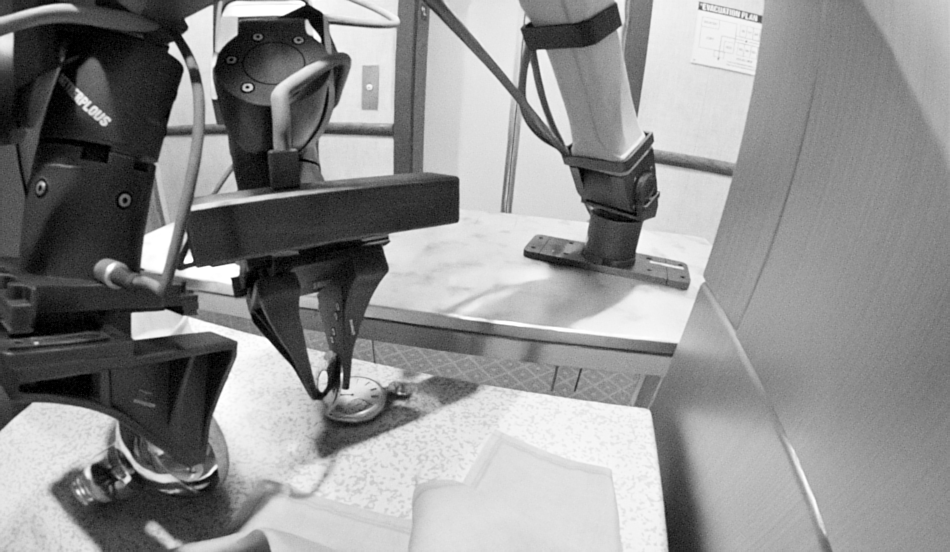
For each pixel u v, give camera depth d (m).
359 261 0.214
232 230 0.141
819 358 0.133
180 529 0.170
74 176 0.108
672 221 1.865
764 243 0.197
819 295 0.141
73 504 0.157
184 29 0.126
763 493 0.145
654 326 0.364
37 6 0.068
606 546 0.181
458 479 0.234
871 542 0.073
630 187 0.393
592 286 0.433
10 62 0.073
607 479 0.228
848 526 0.087
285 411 0.271
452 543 0.162
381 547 0.184
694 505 0.208
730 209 0.249
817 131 0.149
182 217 0.111
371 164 2.040
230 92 0.158
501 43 1.788
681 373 0.293
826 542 0.095
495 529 0.174
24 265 0.103
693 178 1.750
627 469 0.245
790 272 0.167
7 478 0.143
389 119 1.911
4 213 0.197
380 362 1.635
